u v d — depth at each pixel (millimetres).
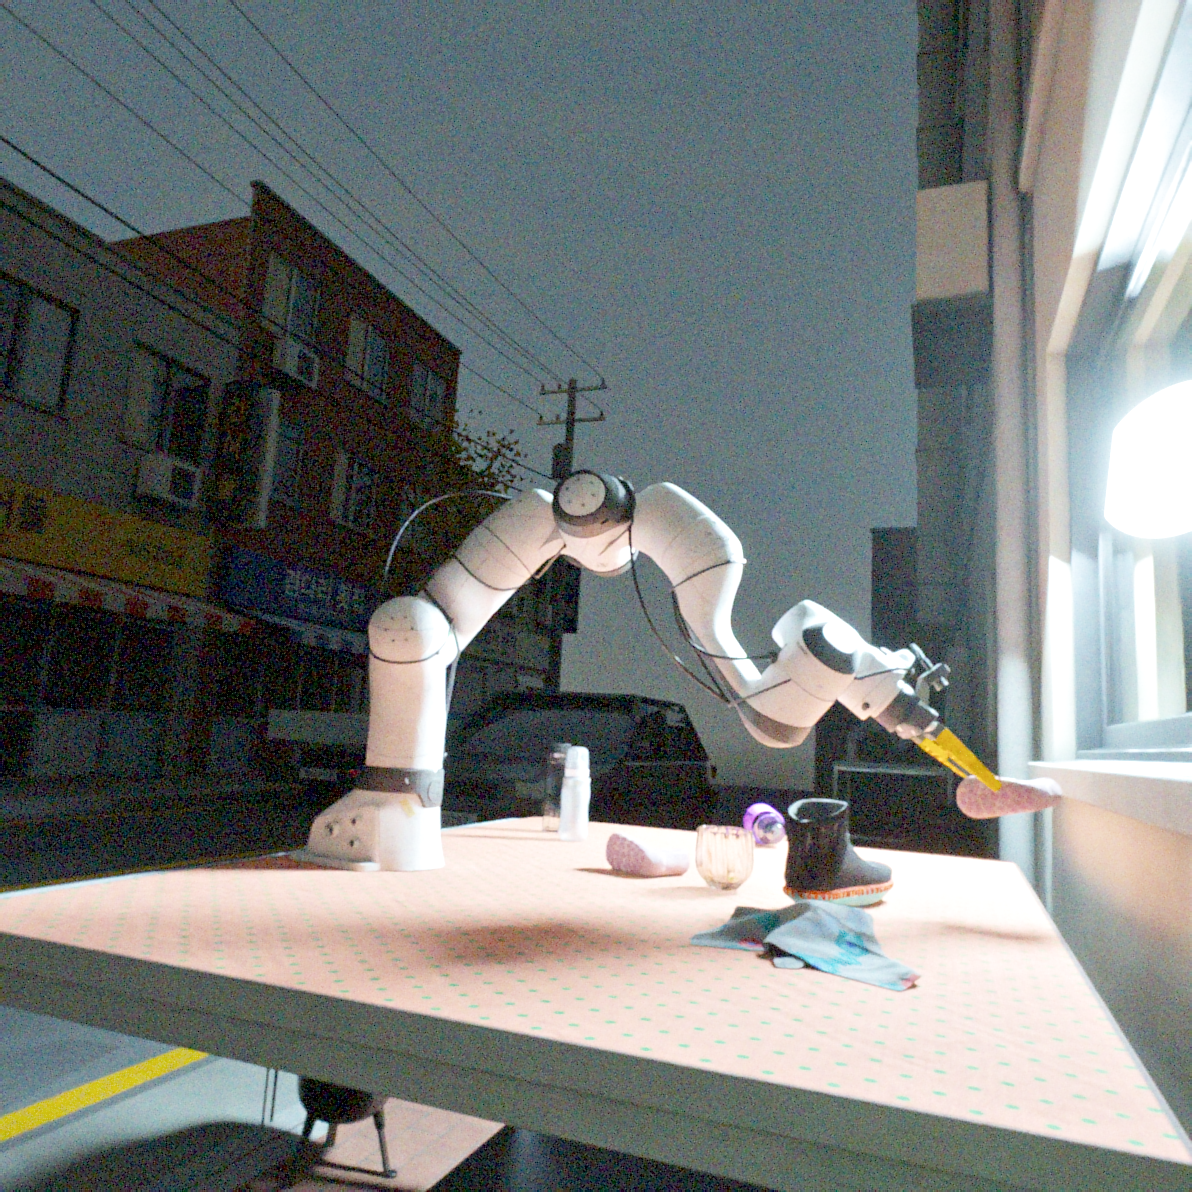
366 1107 2072
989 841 4344
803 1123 540
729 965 831
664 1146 576
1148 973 1095
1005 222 2396
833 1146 532
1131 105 1296
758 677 1283
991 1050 633
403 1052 641
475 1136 2342
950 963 890
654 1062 577
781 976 802
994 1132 504
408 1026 643
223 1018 712
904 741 9488
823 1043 627
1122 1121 521
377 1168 2145
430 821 1298
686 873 1386
